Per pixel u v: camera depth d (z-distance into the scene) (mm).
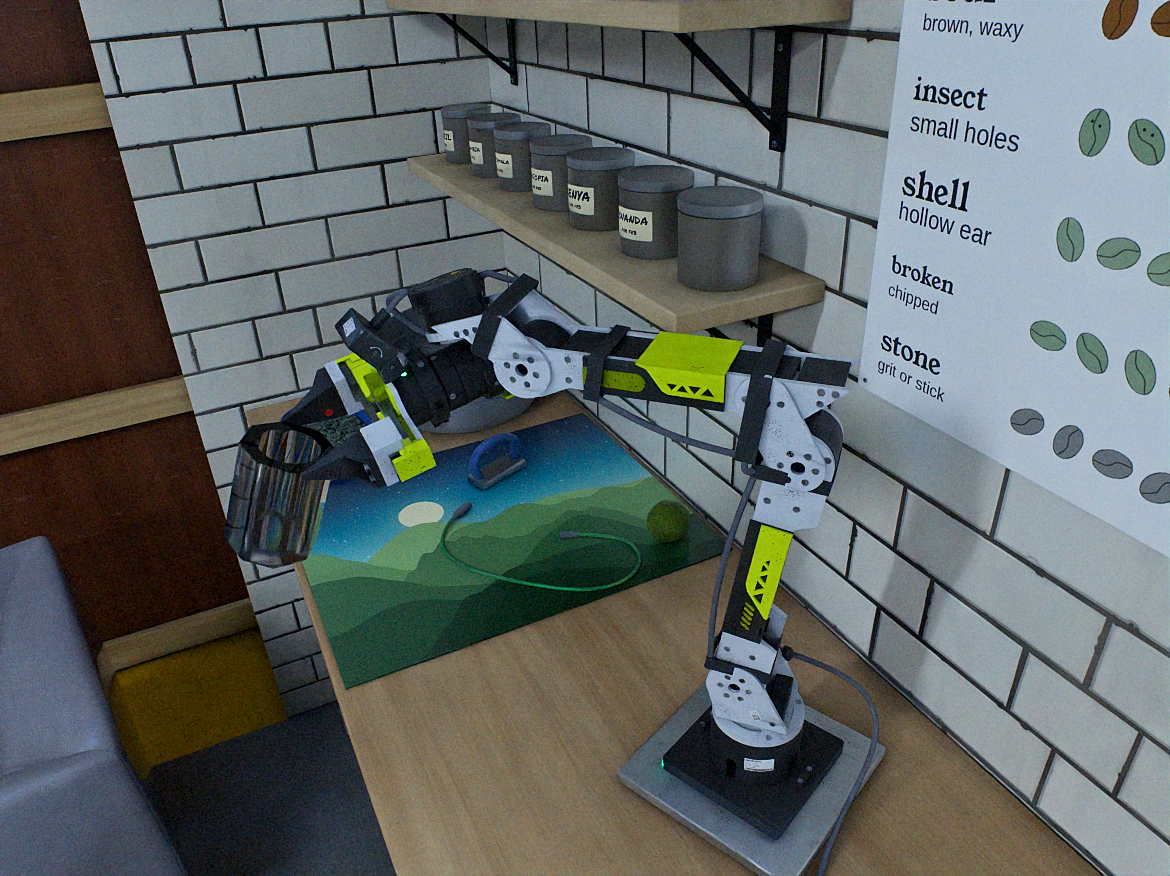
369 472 726
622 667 1056
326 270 1703
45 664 1328
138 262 1908
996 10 664
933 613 922
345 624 1140
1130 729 727
